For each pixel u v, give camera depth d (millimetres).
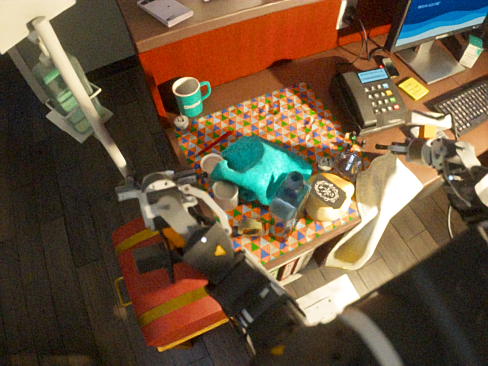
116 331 1335
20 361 1243
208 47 899
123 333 1332
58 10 517
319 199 745
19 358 1250
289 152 854
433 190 1552
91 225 1596
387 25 1157
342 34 1097
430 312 236
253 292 444
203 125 949
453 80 1054
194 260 412
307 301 955
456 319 222
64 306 1385
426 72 1052
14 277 1448
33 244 1541
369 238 915
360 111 882
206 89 1030
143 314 810
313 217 782
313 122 950
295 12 929
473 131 934
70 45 1843
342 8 986
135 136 1884
